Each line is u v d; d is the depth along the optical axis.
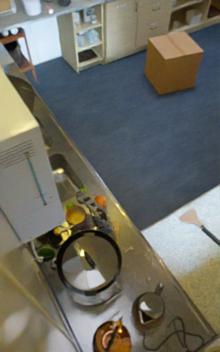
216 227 1.702
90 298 1.331
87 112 3.627
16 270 0.578
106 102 3.737
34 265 1.139
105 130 3.438
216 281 1.519
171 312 1.442
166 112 3.615
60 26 3.915
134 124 3.494
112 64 4.236
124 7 3.692
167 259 1.591
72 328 1.403
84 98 3.787
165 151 3.236
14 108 0.827
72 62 4.110
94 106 3.693
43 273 1.454
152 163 3.136
